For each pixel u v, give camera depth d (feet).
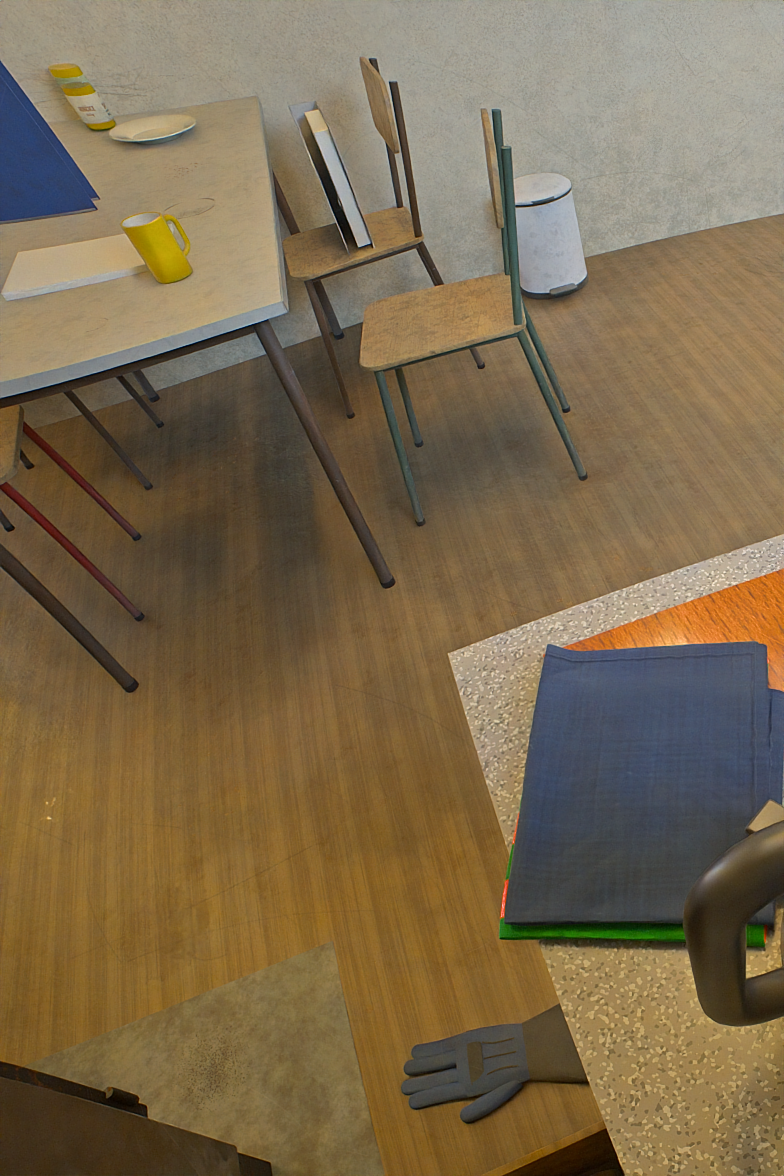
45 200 5.257
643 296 8.957
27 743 5.624
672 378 7.889
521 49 7.638
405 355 5.653
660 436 7.328
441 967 4.608
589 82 8.131
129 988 4.525
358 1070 4.266
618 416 7.543
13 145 5.030
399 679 5.819
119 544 6.925
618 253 9.701
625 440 7.315
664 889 1.643
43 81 6.488
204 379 8.574
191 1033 4.369
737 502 6.759
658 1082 1.462
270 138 7.310
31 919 4.790
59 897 4.878
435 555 6.550
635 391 7.780
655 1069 1.475
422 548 6.608
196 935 4.722
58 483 7.564
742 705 1.879
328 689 5.795
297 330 8.781
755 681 1.924
